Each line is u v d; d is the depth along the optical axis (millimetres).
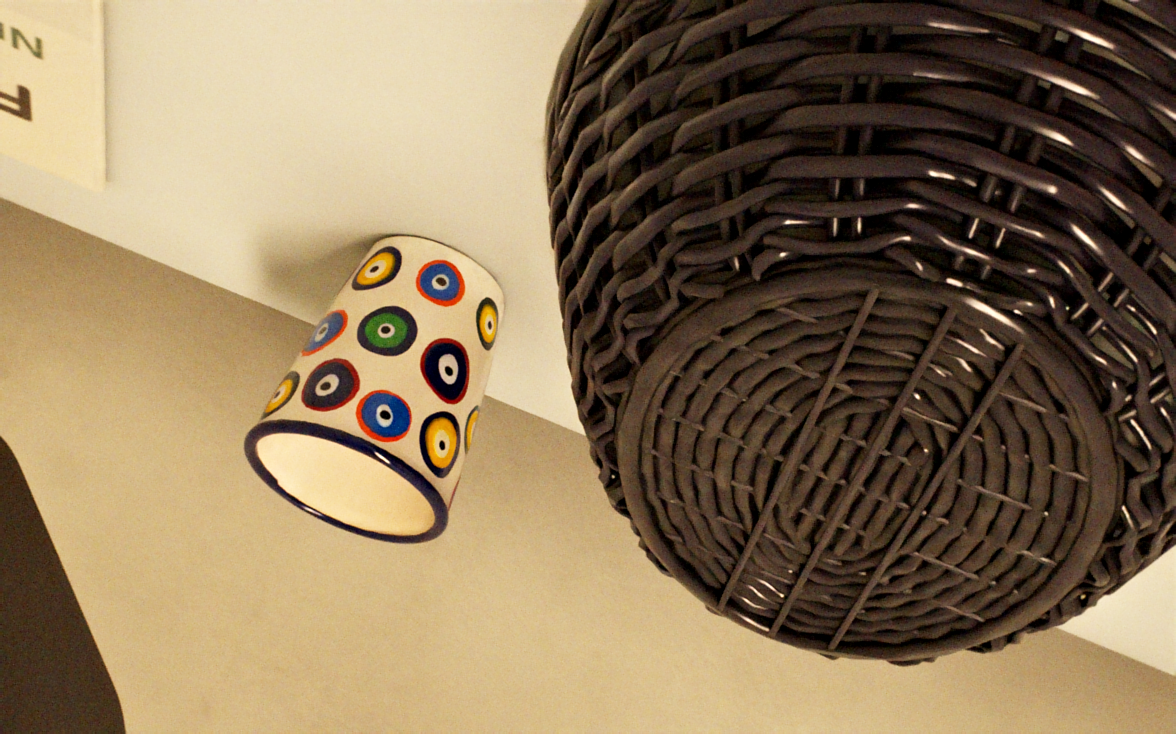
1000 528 460
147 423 638
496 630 629
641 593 640
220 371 647
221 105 551
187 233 612
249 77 536
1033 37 390
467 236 562
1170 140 394
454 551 636
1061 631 655
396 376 546
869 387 431
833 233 401
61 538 621
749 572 516
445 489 551
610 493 508
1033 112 385
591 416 492
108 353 644
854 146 399
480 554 637
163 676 610
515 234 554
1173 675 654
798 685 636
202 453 637
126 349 646
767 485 480
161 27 531
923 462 447
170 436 637
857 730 634
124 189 603
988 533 464
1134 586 594
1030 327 395
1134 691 651
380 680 619
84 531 623
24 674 93
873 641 527
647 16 442
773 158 406
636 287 441
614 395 471
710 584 529
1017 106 385
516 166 528
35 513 93
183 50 536
